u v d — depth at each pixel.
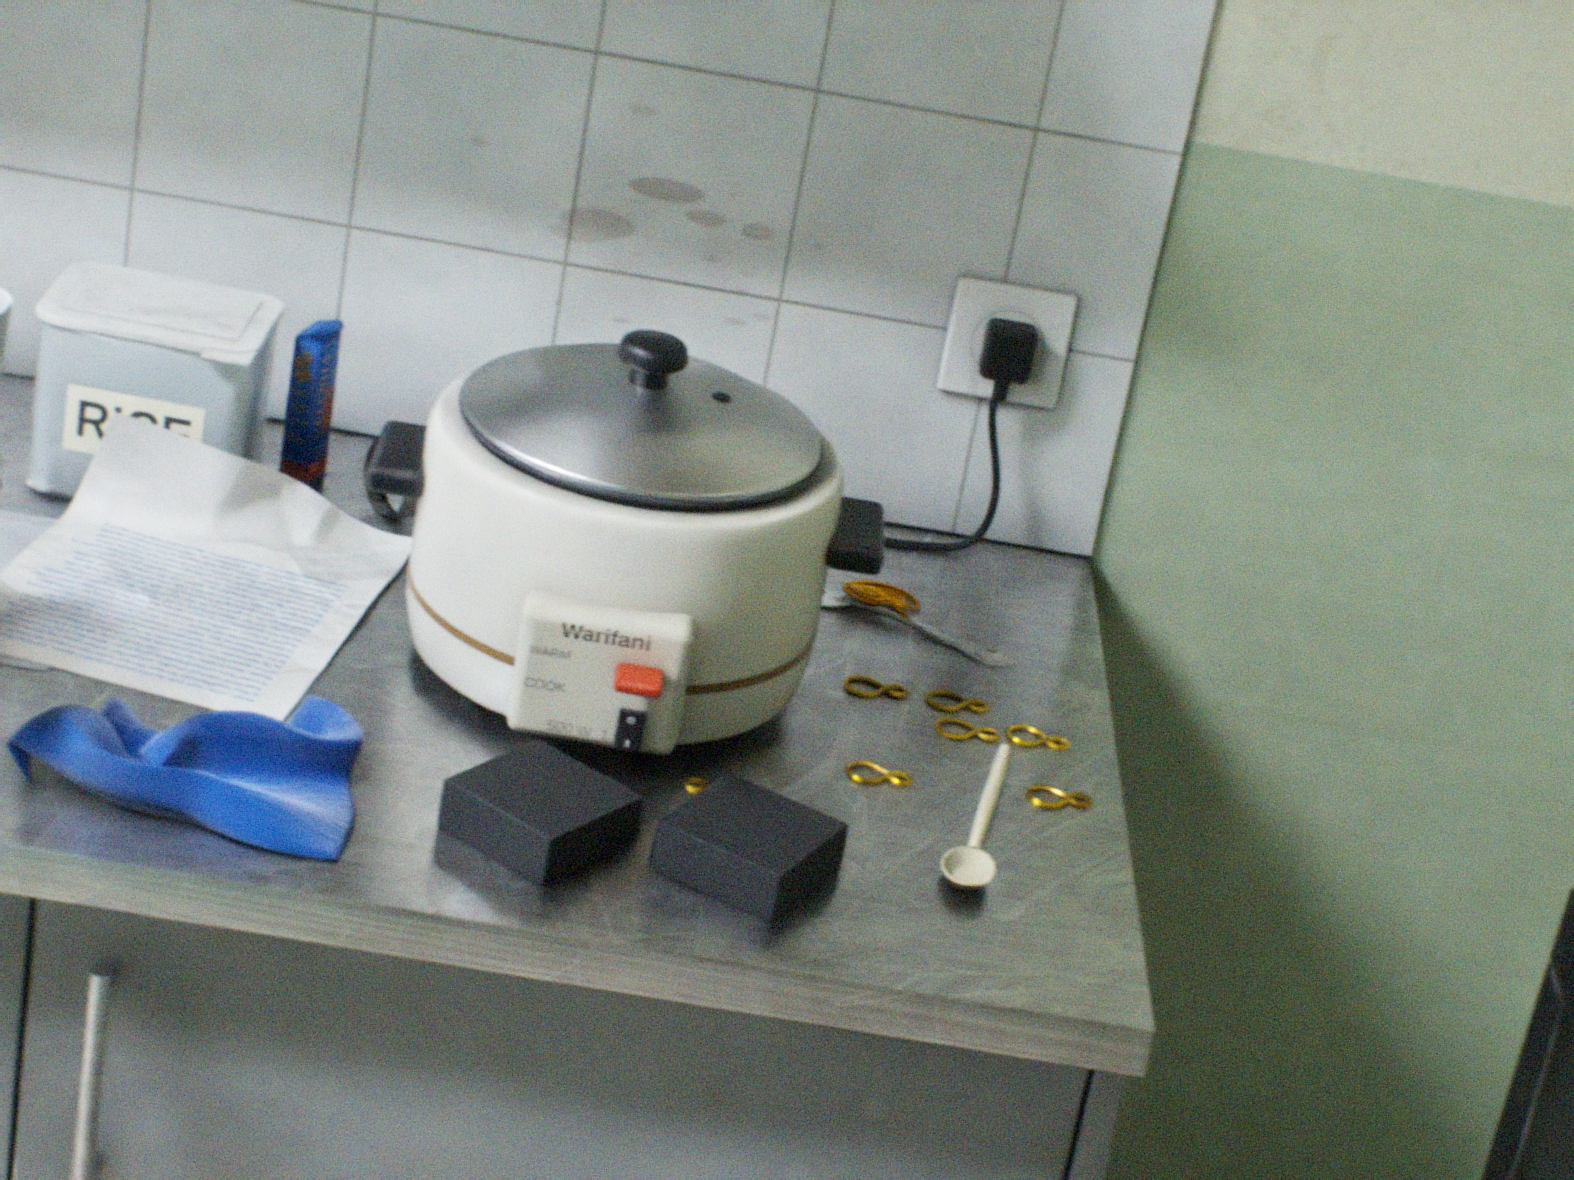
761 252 2.307
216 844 1.845
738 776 1.950
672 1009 1.886
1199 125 2.266
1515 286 2.307
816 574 2.026
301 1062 1.908
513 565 1.959
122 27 2.254
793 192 2.289
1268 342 2.329
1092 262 2.303
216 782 1.852
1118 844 2.021
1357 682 2.436
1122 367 2.335
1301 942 2.528
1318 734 2.455
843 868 1.939
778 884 1.860
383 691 2.037
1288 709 2.447
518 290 2.324
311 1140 1.930
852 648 2.200
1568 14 2.227
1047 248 2.300
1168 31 2.234
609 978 1.832
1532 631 2.415
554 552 1.944
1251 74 2.250
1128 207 2.286
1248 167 2.277
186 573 2.131
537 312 2.330
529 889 1.858
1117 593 2.412
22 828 1.826
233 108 2.275
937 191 2.285
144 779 1.847
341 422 2.369
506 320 2.333
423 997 1.887
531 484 1.951
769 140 2.274
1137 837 2.495
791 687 2.056
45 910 1.871
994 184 2.282
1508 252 2.297
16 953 1.883
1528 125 2.259
